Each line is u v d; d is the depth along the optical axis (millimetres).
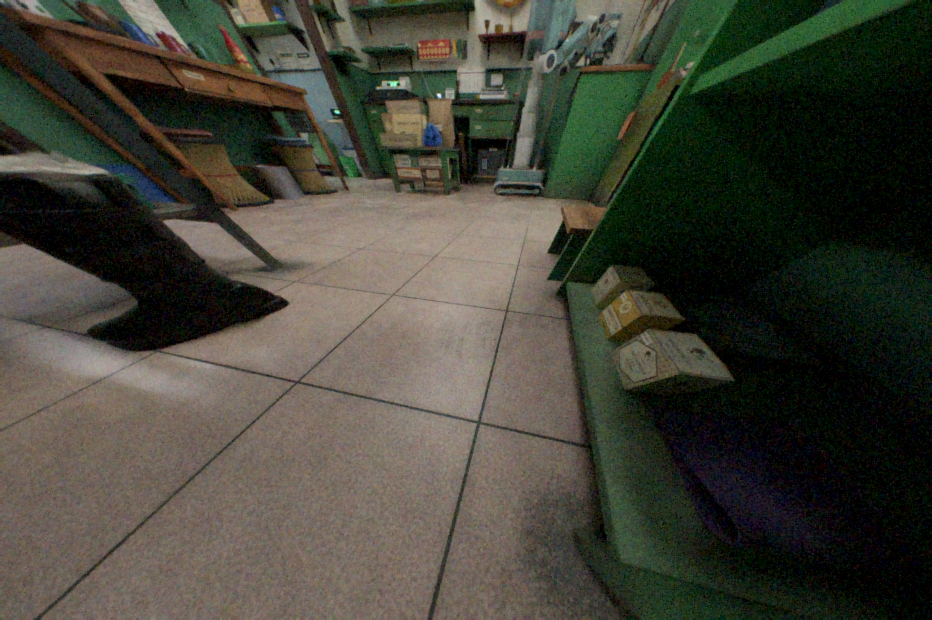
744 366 300
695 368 204
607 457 208
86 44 740
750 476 189
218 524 206
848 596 144
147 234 287
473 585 180
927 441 213
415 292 555
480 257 753
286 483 232
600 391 267
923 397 221
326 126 2793
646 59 1305
